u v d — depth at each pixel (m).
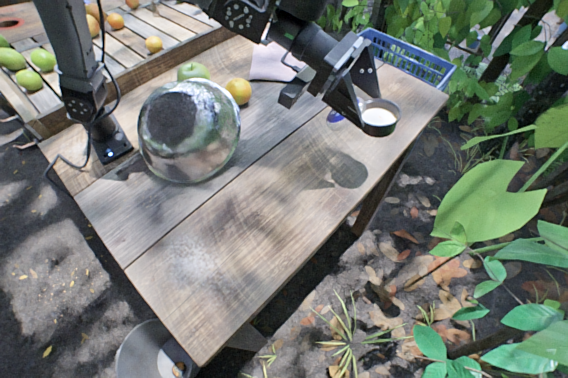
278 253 0.449
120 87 0.655
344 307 1.092
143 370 0.937
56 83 0.744
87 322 1.114
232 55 0.762
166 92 0.462
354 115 0.417
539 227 0.290
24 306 1.142
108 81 0.624
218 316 0.394
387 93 0.674
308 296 1.202
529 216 0.620
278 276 0.429
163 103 0.460
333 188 0.517
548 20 2.769
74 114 0.491
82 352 1.051
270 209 0.492
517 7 1.358
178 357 1.053
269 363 1.055
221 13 0.352
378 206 1.111
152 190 0.512
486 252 1.193
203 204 0.504
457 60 1.377
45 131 0.579
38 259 1.261
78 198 0.500
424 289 1.132
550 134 0.951
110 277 1.226
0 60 0.733
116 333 1.096
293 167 0.542
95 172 0.535
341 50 0.373
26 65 0.794
